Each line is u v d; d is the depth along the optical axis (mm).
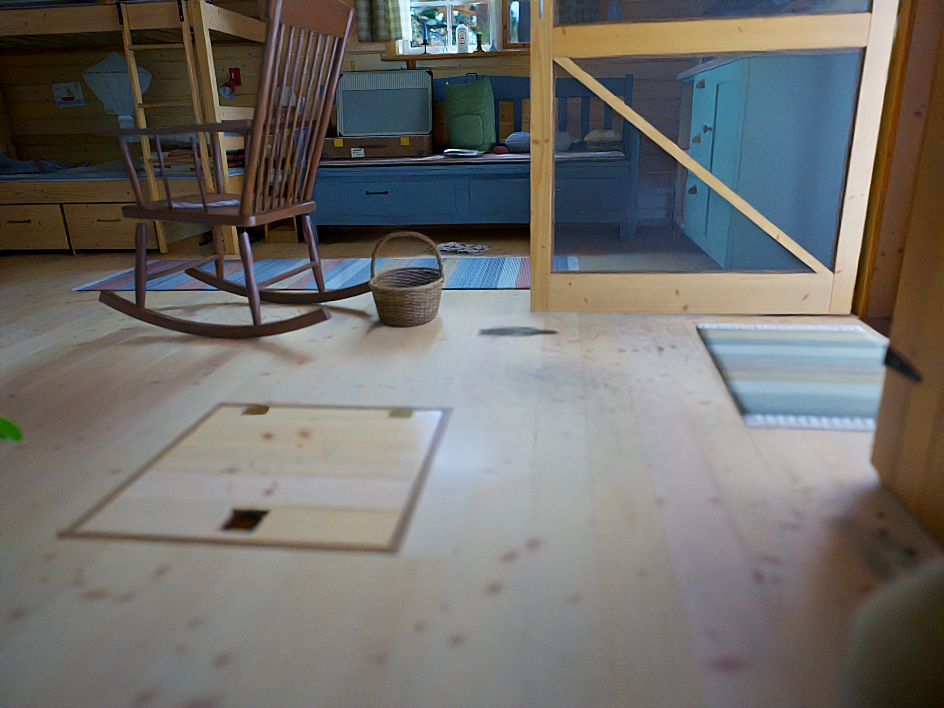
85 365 2099
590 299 2452
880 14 2064
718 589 1028
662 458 1427
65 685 884
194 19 3487
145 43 4405
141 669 907
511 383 1858
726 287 2381
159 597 1046
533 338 2236
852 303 2453
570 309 2473
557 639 939
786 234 2312
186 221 2224
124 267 3598
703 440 1501
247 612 1008
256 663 912
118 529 1229
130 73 3571
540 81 2238
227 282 2806
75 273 3480
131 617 1005
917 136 2151
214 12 3637
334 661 911
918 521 1174
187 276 3303
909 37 2075
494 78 4245
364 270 3327
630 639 935
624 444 1493
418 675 884
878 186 2232
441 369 1978
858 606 985
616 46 2179
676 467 1389
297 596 1039
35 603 1041
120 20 3487
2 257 3994
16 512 1293
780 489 1297
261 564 1118
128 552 1160
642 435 1533
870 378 1806
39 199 3908
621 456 1441
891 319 2312
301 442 1547
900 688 538
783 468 1373
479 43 4154
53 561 1141
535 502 1277
